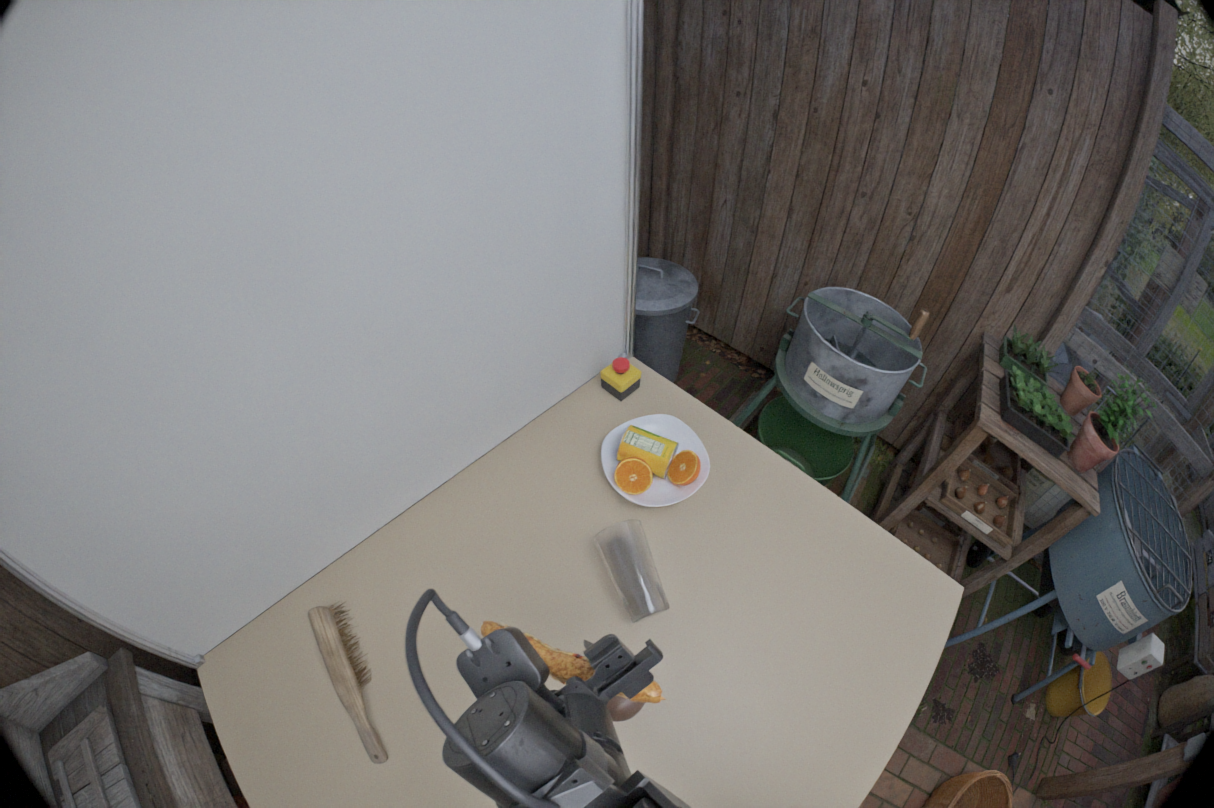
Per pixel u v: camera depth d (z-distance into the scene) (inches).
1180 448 15.24
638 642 21.99
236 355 14.15
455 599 23.75
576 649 21.71
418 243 19.17
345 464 22.20
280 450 18.12
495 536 27.24
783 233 59.63
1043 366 28.09
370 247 17.27
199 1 5.19
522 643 8.63
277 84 9.91
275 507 19.12
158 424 11.63
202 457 14.21
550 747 5.34
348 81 12.05
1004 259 34.52
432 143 16.66
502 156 19.86
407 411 24.22
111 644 17.41
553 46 17.66
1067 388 27.00
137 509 11.28
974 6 19.95
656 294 60.95
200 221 10.30
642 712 18.78
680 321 63.86
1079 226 23.79
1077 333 28.45
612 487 30.16
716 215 67.10
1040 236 28.99
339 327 18.05
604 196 27.08
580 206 26.03
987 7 18.77
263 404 16.30
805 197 53.21
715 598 23.81
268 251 13.41
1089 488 20.15
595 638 22.23
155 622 12.78
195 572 15.26
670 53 52.14
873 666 18.90
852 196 47.61
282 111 10.74
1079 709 16.52
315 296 16.26
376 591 23.58
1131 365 27.62
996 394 29.77
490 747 4.91
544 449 32.71
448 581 24.64
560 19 16.79
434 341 23.22
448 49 14.21
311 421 19.07
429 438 26.84
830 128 44.22
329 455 20.97
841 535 26.18
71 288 6.10
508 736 5.07
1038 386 26.55
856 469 41.95
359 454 22.75
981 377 32.14
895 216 44.27
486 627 13.93
